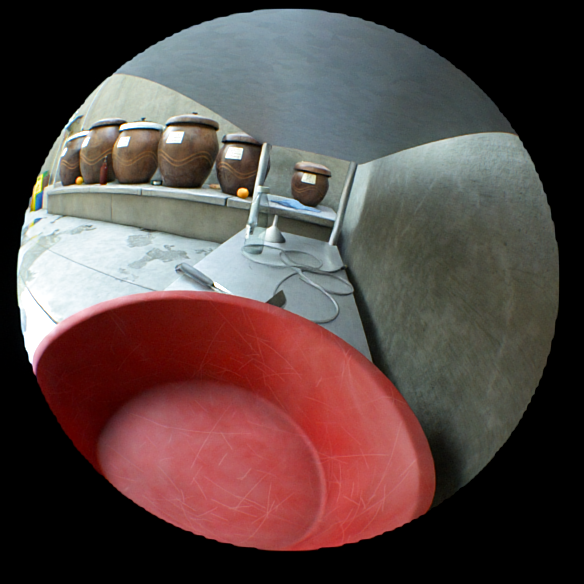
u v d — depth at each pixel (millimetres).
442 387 233
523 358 111
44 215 1134
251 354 241
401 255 473
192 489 122
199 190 1180
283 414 227
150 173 1277
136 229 1144
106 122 975
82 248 779
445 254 304
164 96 1315
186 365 233
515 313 142
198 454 160
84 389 131
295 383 224
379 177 733
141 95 1283
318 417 200
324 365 208
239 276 529
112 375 170
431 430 214
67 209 1163
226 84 236
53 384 88
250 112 392
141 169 1175
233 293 455
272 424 214
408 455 108
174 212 1119
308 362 218
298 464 173
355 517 89
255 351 240
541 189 80
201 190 1191
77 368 130
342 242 1232
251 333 238
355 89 197
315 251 838
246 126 543
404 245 465
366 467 131
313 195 1272
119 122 1086
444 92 116
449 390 216
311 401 210
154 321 208
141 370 201
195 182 1223
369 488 111
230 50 132
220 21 62
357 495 113
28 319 286
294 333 226
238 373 246
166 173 1112
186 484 125
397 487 92
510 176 147
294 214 1047
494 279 187
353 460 147
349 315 469
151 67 133
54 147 1347
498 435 93
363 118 297
